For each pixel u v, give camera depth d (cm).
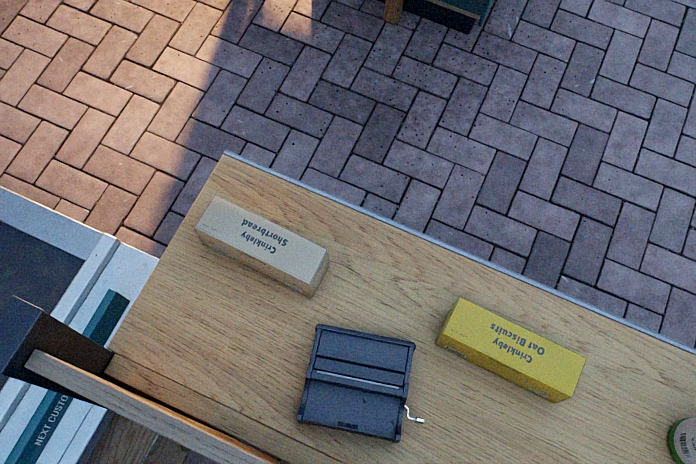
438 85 222.2
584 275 198.4
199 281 79.2
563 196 208.0
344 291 79.2
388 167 210.8
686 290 197.7
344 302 78.7
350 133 214.6
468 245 201.1
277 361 75.9
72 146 210.5
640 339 77.9
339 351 74.1
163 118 215.1
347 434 73.1
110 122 214.0
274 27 229.4
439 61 225.8
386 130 215.4
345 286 79.4
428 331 77.6
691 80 225.4
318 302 78.6
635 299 196.0
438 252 81.3
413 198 206.5
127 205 203.3
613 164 212.7
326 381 71.1
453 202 206.3
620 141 215.9
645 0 237.7
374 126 215.8
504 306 79.0
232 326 77.3
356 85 221.4
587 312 78.9
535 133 216.4
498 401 74.8
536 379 69.8
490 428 73.7
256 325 77.4
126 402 56.7
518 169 211.1
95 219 201.4
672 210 207.1
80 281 104.4
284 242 74.8
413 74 223.6
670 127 218.3
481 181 209.3
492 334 71.4
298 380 75.2
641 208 207.2
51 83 219.0
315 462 72.0
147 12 230.5
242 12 231.6
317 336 74.3
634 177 211.1
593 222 204.9
